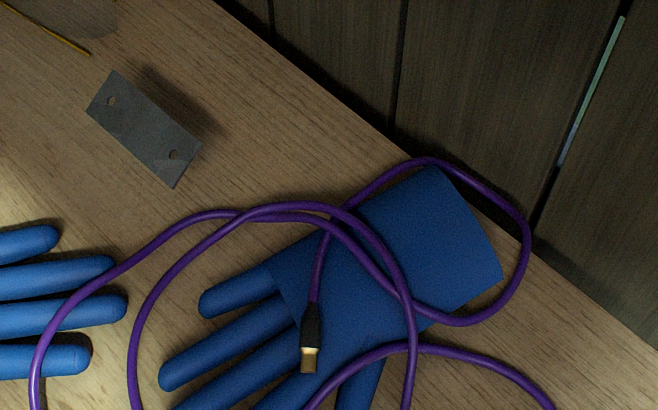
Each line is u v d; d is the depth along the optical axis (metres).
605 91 0.444
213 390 0.453
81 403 0.470
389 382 0.475
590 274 0.566
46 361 0.460
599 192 0.502
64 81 0.586
